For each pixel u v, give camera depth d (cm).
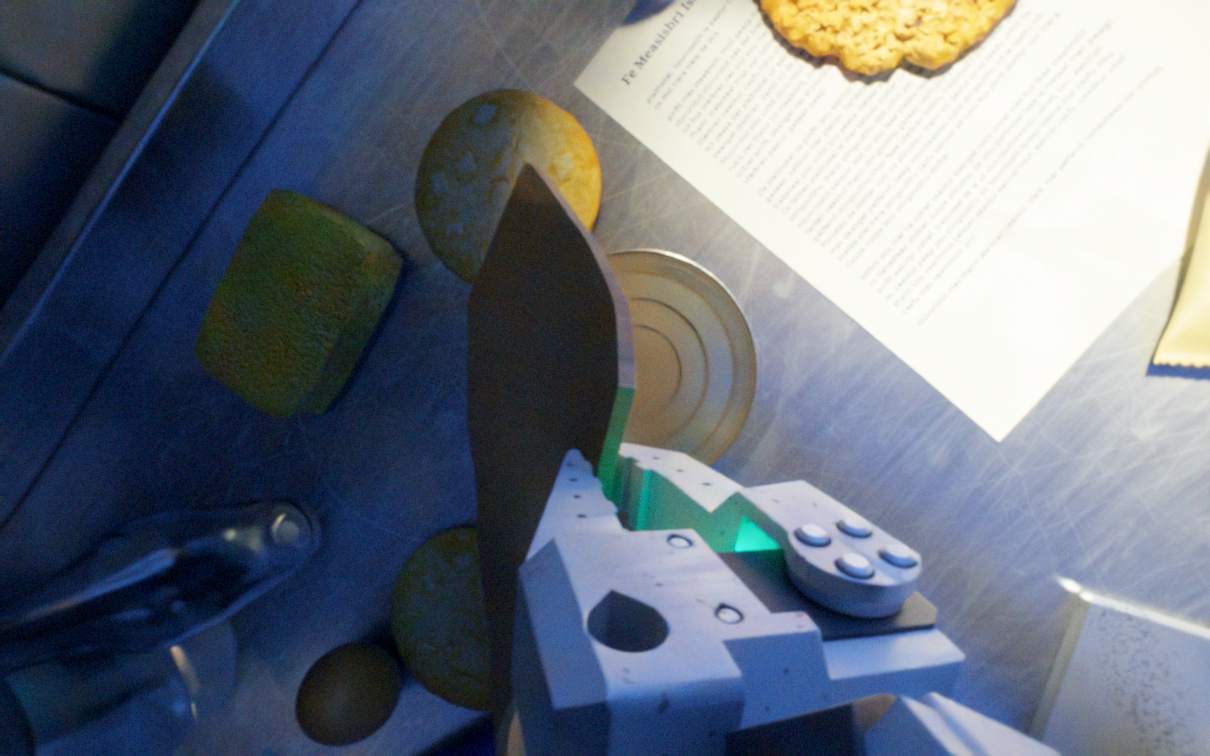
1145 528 26.8
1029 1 26.6
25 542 38.9
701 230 29.9
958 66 27.2
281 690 35.7
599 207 30.7
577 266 21.8
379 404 33.6
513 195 26.8
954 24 26.5
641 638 10.6
